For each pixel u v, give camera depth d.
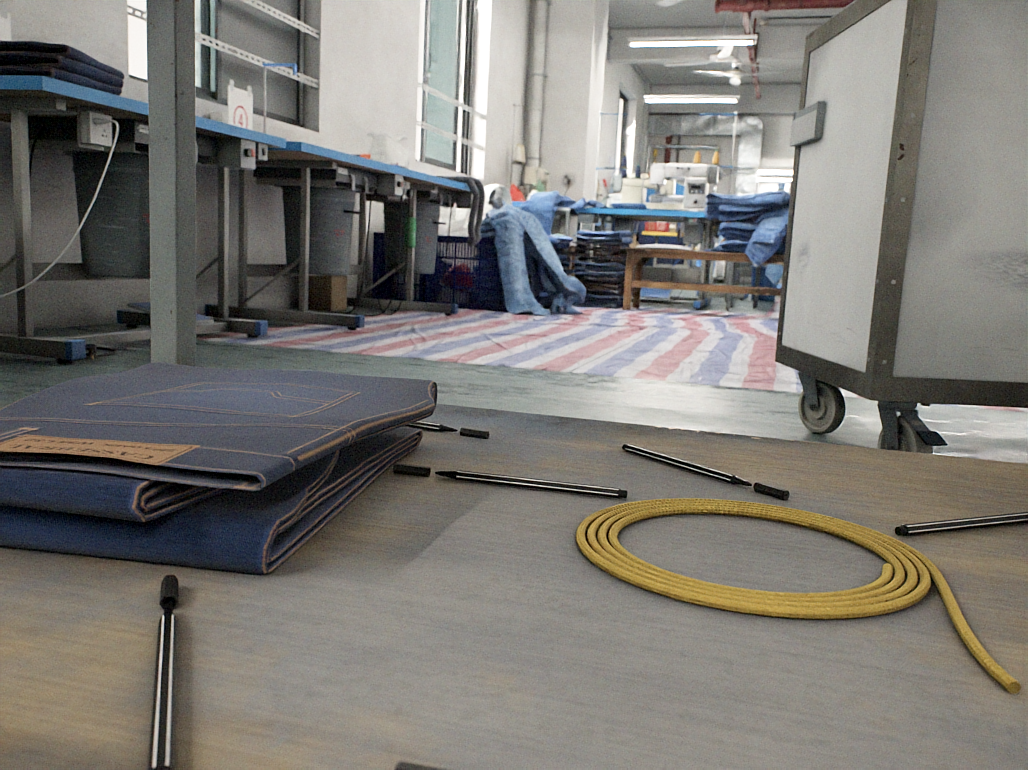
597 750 0.344
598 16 9.110
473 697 0.380
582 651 0.429
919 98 1.558
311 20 5.245
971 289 1.608
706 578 0.536
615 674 0.407
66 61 2.471
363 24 5.729
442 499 0.674
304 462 0.523
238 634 0.429
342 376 0.829
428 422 0.927
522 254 5.800
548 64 9.127
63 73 2.474
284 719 0.355
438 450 0.836
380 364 2.958
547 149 9.233
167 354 1.151
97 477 0.498
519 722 0.362
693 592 0.497
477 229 5.635
